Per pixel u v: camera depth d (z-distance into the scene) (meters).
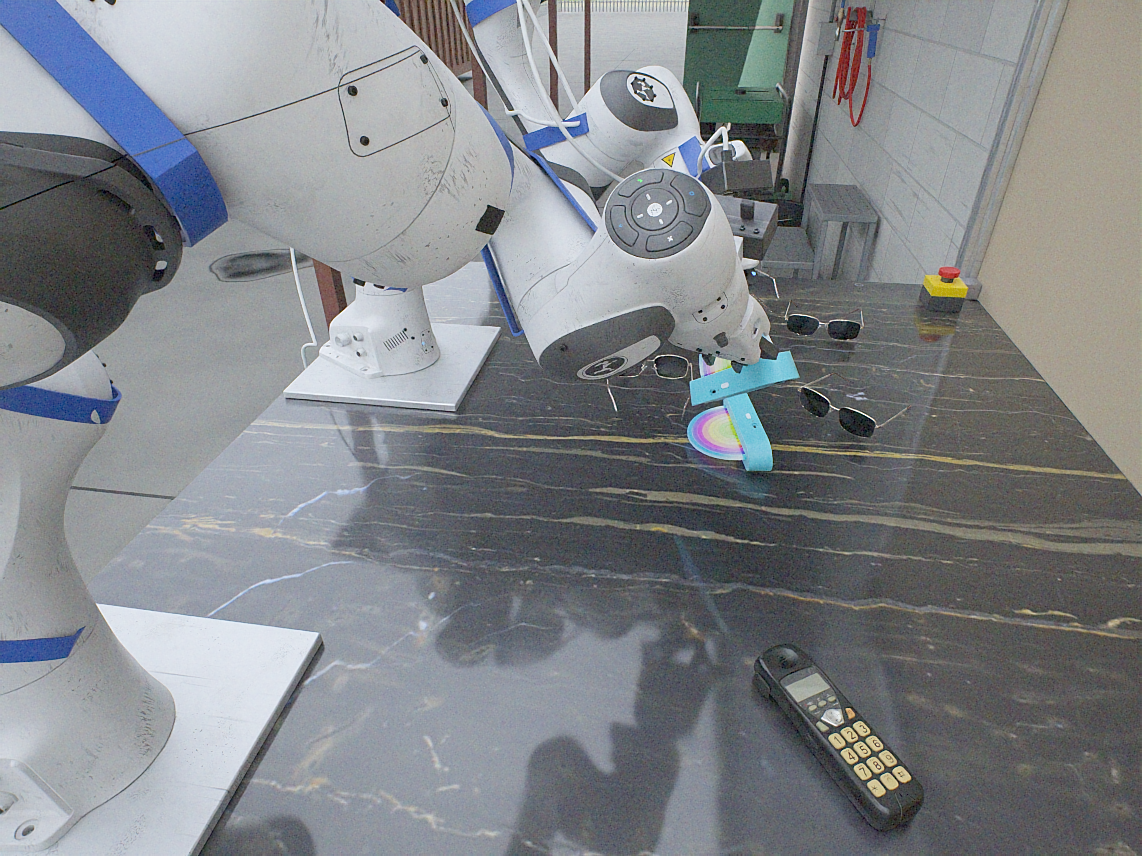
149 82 0.220
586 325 0.501
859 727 0.610
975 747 0.628
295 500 0.933
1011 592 0.785
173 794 0.583
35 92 0.204
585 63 8.463
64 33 0.209
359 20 0.249
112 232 0.217
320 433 1.070
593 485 0.956
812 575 0.809
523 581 0.804
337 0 0.241
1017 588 0.790
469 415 1.111
